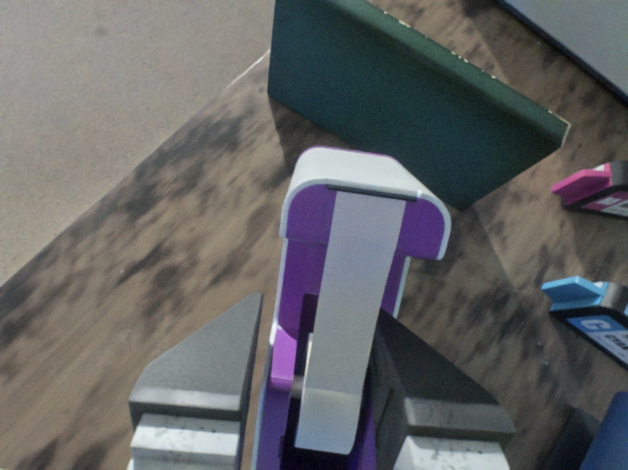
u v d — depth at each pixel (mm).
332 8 216
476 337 289
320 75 266
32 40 1114
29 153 1025
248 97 317
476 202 320
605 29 332
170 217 282
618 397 219
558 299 291
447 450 92
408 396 101
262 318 272
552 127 212
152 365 101
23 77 1080
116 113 1089
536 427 277
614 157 353
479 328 291
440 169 283
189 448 86
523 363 289
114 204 279
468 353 285
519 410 279
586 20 337
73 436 237
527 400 282
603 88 373
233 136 306
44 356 247
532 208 326
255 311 135
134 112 1097
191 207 286
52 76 1092
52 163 1026
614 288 257
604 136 357
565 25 351
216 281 274
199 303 269
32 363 245
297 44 253
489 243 311
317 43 243
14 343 247
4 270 940
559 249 319
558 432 278
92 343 253
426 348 124
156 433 87
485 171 260
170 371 99
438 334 286
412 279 295
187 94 1134
